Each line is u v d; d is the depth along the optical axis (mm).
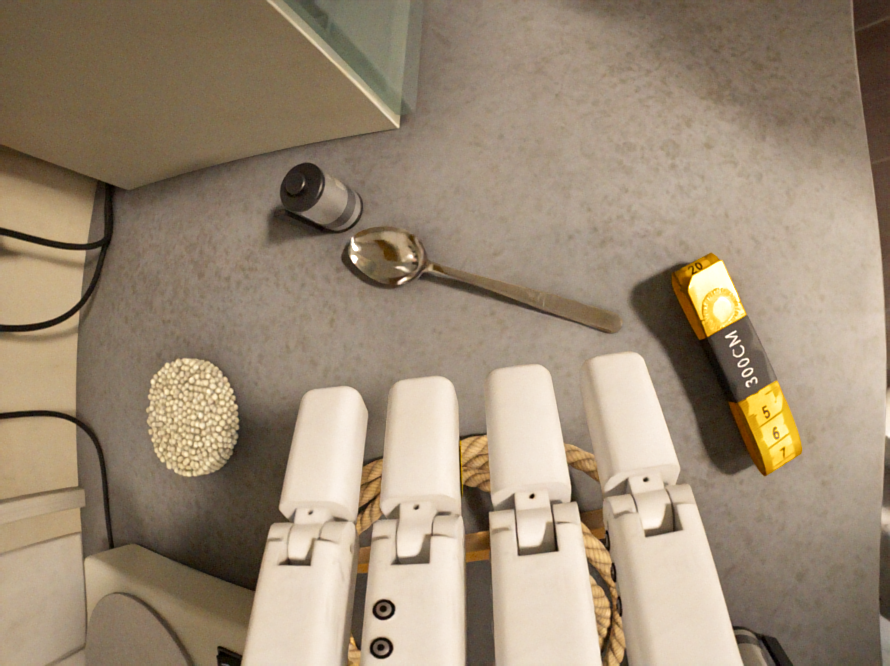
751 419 185
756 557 196
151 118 232
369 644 65
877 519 179
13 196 291
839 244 194
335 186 243
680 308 218
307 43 182
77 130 231
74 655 321
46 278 322
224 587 269
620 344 226
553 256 238
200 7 149
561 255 237
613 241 230
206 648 228
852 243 192
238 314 292
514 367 104
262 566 78
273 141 279
